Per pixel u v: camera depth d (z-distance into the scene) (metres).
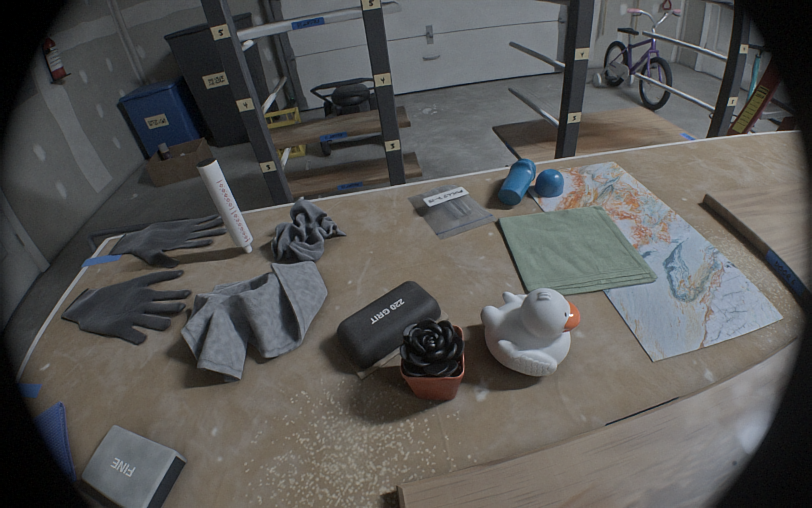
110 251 0.628
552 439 0.301
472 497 0.259
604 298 0.414
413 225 0.578
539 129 1.219
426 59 3.453
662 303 0.393
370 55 0.716
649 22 3.444
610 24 3.440
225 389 0.381
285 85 3.501
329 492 0.289
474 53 3.463
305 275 0.467
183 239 0.632
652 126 1.150
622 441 0.272
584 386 0.334
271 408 0.358
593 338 0.374
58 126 2.192
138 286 0.531
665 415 0.281
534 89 3.311
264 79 3.285
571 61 0.769
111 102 2.800
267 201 2.232
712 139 0.691
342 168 1.167
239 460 0.317
